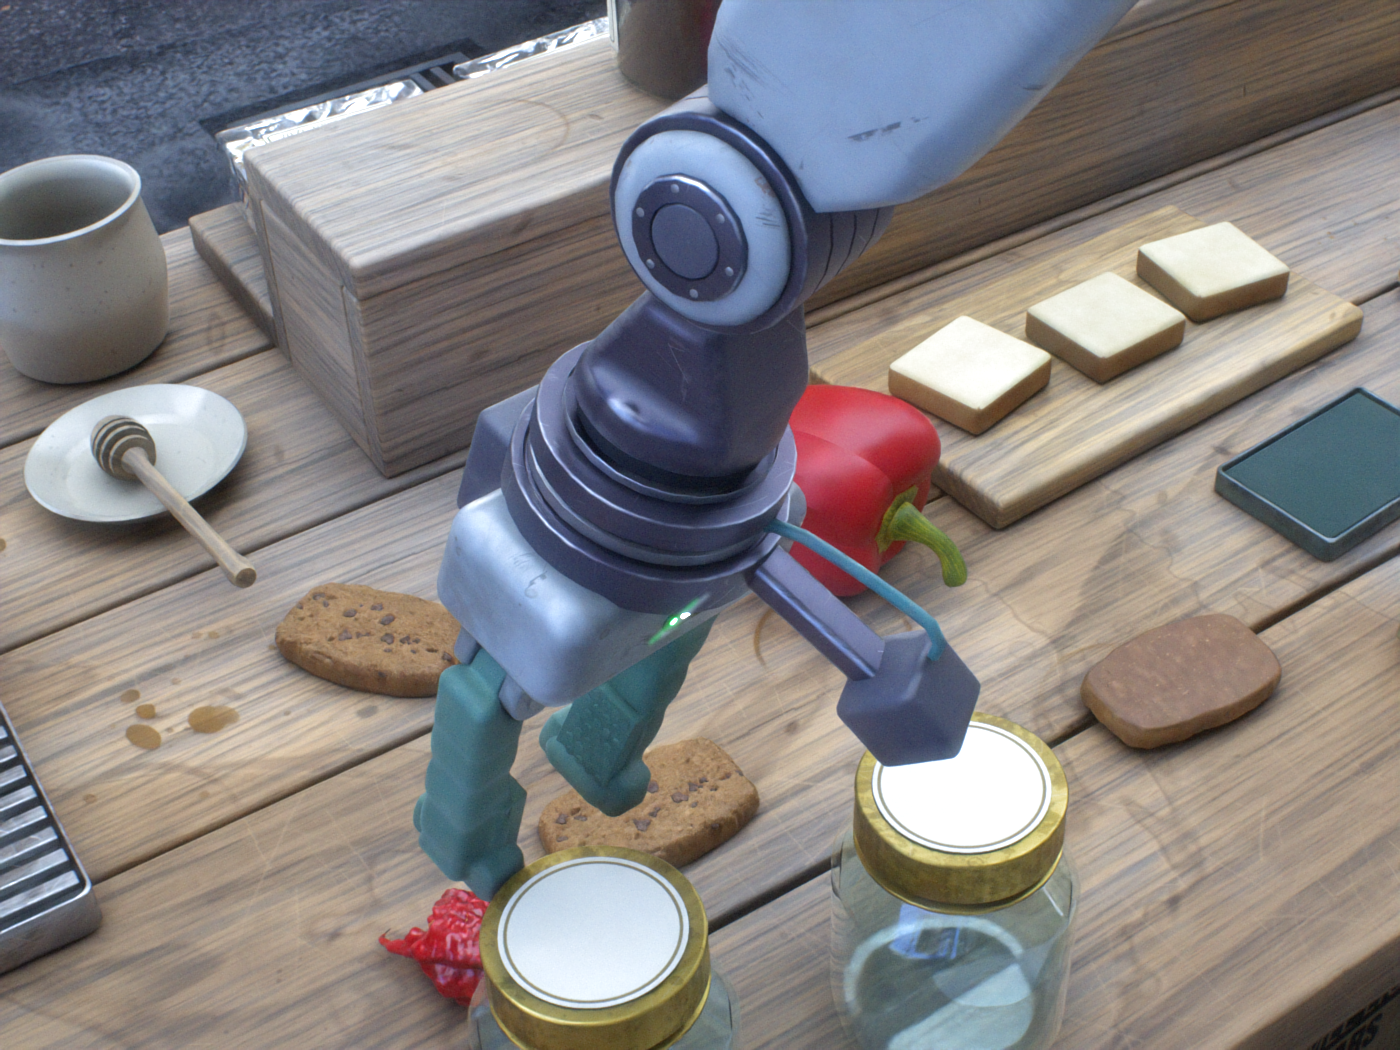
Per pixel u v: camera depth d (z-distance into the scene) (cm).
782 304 38.9
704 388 41.2
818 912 64.9
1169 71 98.8
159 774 70.5
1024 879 54.1
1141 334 85.4
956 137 34.9
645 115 86.1
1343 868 65.6
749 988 62.5
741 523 43.8
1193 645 72.4
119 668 75.0
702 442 42.0
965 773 55.7
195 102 303.8
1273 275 89.3
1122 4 32.4
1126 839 67.0
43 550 80.8
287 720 72.6
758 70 36.4
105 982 63.0
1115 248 94.3
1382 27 107.2
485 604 45.4
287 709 73.1
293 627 74.7
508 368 84.4
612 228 83.6
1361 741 70.3
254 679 74.4
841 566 44.8
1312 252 96.8
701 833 66.2
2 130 299.1
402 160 83.5
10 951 62.8
